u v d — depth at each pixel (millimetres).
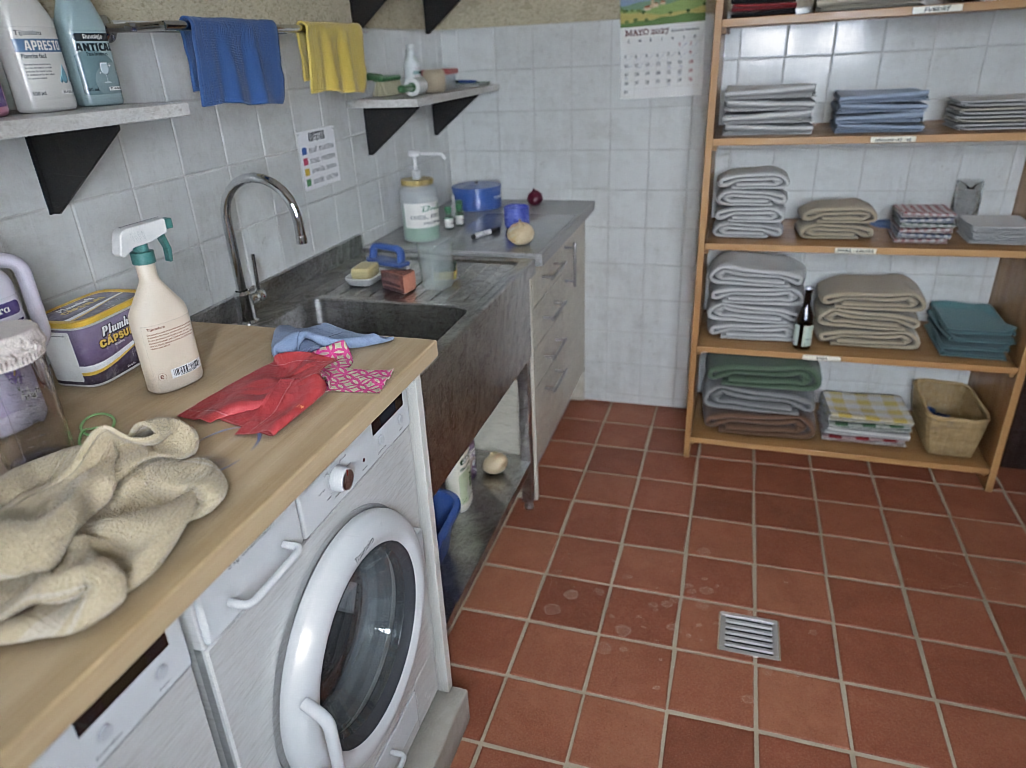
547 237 2374
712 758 1630
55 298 1316
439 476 1592
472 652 1944
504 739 1696
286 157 1939
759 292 2569
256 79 1535
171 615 732
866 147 2556
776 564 2213
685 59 2606
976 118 2217
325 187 2133
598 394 3277
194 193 1624
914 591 2084
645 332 3085
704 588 2130
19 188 1234
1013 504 2443
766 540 2321
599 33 2657
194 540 806
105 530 779
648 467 2750
